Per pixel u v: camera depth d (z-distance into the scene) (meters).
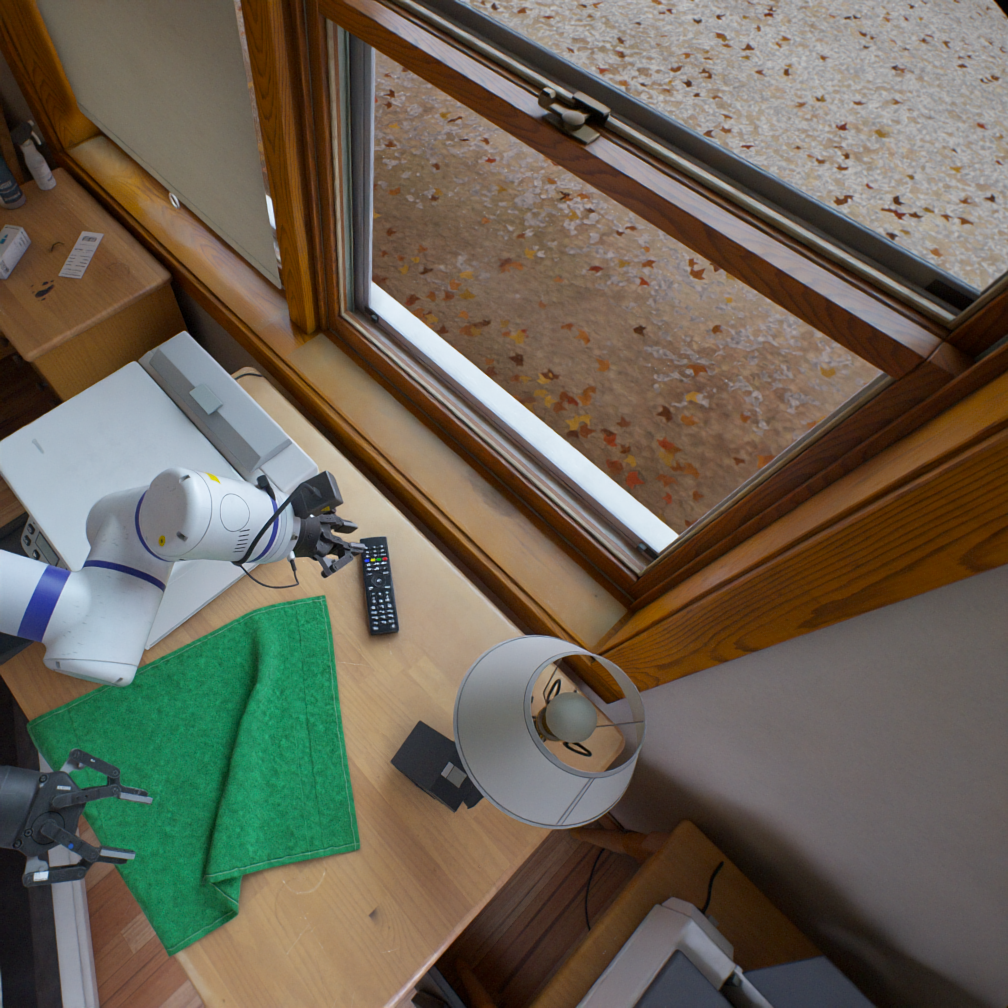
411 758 0.924
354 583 1.104
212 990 0.838
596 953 0.950
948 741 0.553
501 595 1.128
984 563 0.412
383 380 1.272
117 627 0.658
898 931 0.819
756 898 0.984
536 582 1.078
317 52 0.821
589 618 1.049
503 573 1.091
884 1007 0.996
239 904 0.883
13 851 1.276
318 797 0.943
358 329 1.258
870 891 0.812
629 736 1.120
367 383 1.268
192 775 0.955
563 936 1.482
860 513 0.466
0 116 1.549
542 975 1.448
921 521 0.427
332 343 1.315
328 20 0.785
